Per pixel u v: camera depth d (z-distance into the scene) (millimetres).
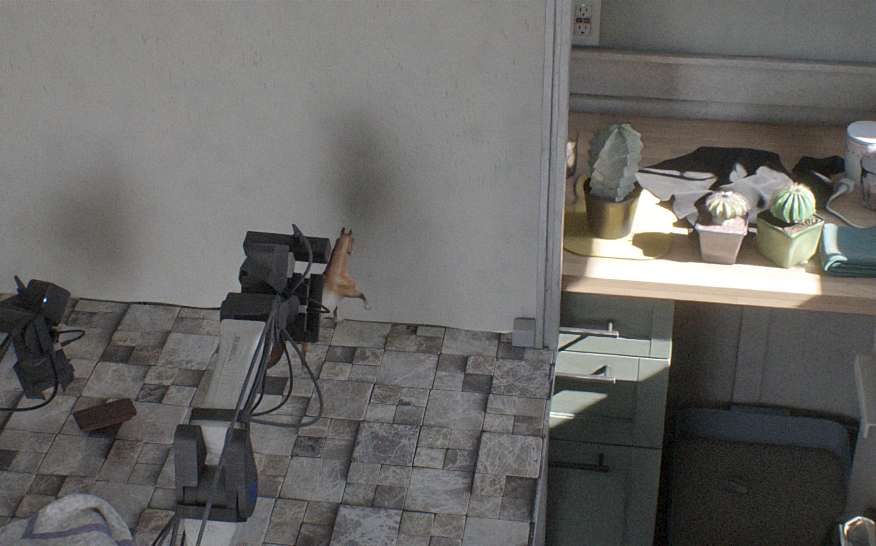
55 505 2262
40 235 2718
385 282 2650
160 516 2279
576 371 2802
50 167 2631
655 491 2930
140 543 2231
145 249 2700
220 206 2623
